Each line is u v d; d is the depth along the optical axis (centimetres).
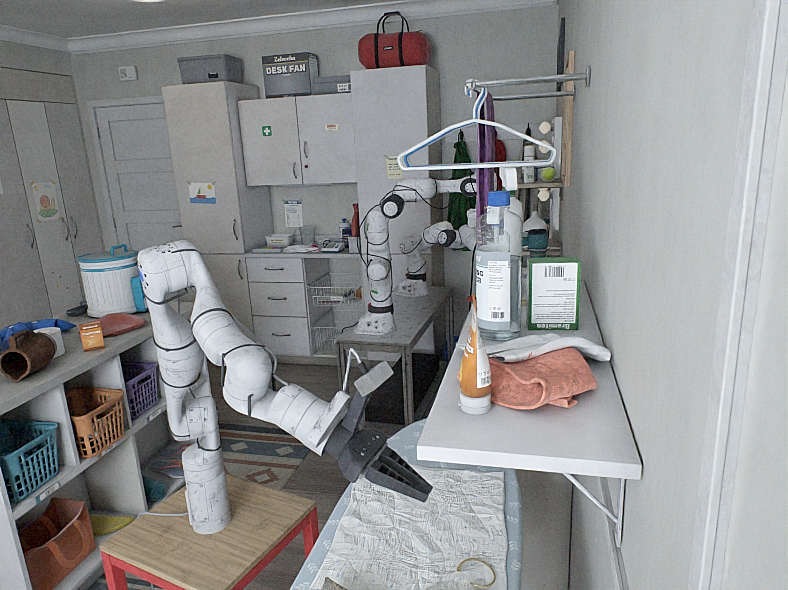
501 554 101.0
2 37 410.5
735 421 31.1
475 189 270.2
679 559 43.5
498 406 71.3
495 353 83.2
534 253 250.2
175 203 485.8
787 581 25.2
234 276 428.6
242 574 122.5
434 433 65.5
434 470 127.8
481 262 92.0
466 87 135.4
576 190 167.2
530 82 132.6
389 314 293.7
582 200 144.2
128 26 426.6
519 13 381.4
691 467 40.7
